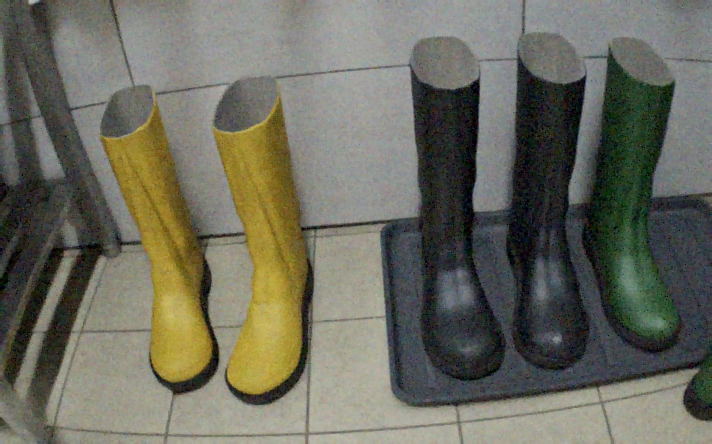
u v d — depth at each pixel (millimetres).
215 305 953
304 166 990
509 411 758
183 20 810
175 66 858
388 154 980
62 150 895
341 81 890
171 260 851
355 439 748
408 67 878
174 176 841
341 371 835
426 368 818
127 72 858
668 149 982
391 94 907
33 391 824
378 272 982
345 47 853
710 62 862
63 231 1063
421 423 758
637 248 829
